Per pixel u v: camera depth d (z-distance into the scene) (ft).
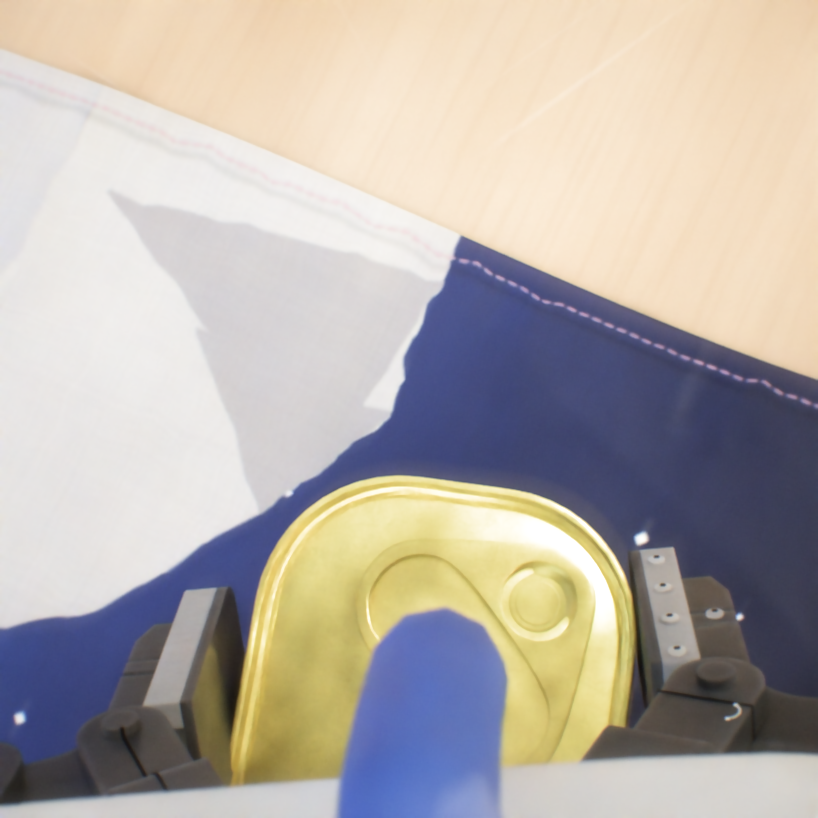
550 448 1.094
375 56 1.178
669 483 1.077
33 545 1.131
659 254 1.115
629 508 1.077
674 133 1.133
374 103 1.170
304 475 1.114
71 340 1.160
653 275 1.112
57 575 1.123
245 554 1.108
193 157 1.178
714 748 0.640
